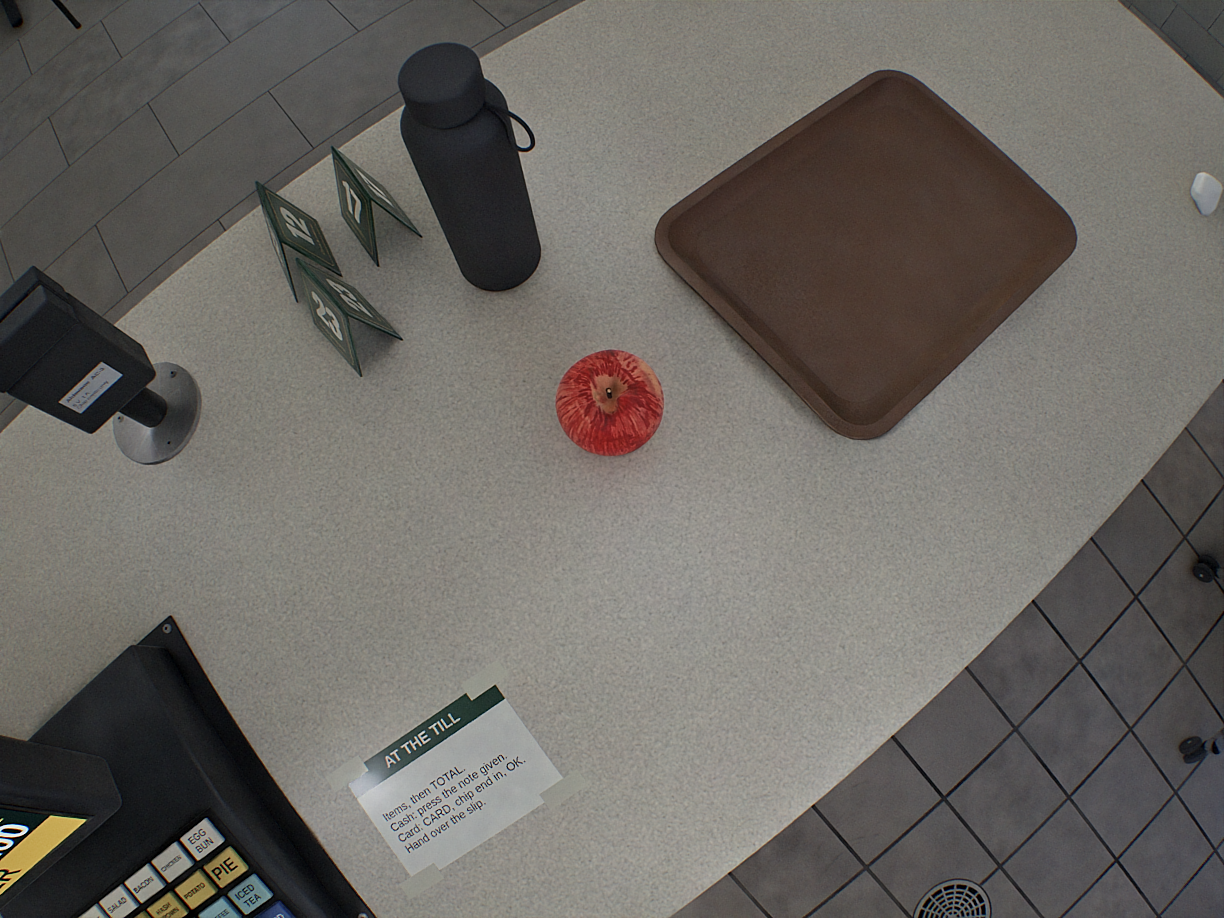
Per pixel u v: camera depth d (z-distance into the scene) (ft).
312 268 1.936
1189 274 2.214
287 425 2.111
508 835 1.859
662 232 2.161
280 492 2.067
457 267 2.215
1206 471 5.113
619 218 2.246
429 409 2.116
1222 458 5.136
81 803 1.124
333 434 2.103
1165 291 2.198
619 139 2.314
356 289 2.194
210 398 2.134
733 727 1.919
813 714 1.923
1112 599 4.909
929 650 1.955
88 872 1.618
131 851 1.636
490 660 1.962
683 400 2.114
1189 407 2.105
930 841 4.571
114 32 6.305
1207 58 4.773
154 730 1.718
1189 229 2.257
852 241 2.215
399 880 1.829
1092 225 2.250
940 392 2.116
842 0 2.469
